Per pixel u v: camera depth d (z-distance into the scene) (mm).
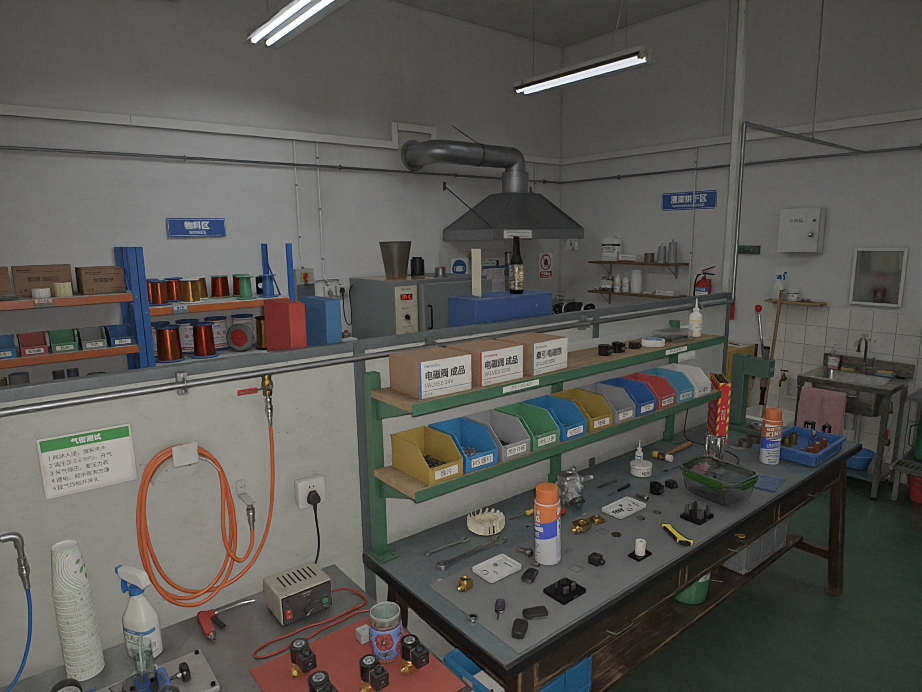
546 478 2528
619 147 5834
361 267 5094
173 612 1614
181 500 1588
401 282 4531
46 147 3599
